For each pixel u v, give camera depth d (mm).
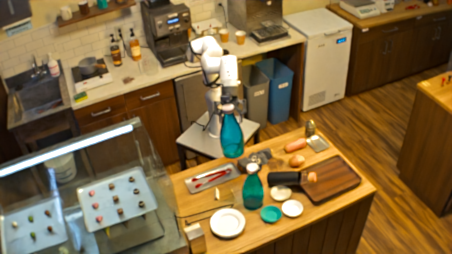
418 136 2836
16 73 2906
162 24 2802
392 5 3709
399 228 2835
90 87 2805
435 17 3894
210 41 1941
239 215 1875
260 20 3191
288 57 3560
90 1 2876
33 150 3395
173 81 3018
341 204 1925
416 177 2991
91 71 2875
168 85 2954
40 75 2945
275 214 1901
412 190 3084
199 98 3138
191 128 2542
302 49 3310
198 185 2042
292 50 3453
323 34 3427
